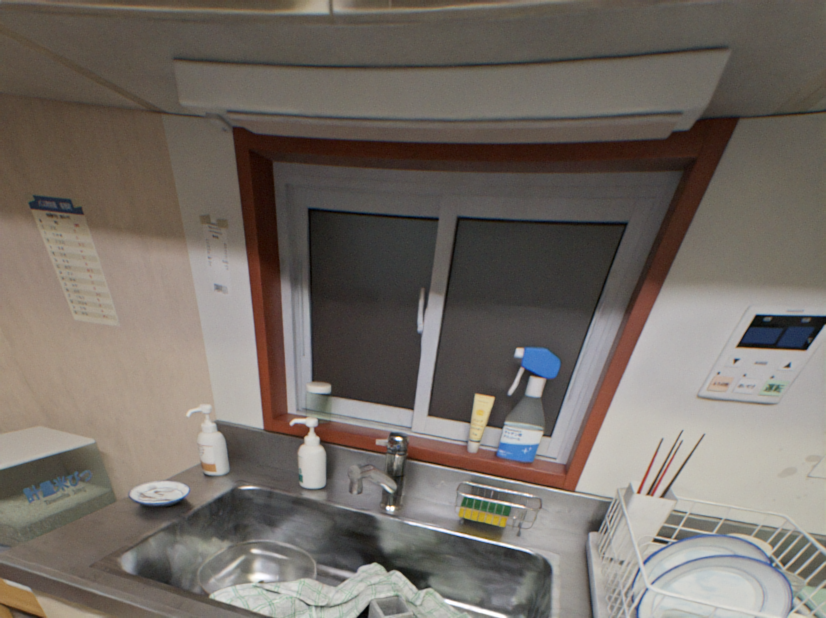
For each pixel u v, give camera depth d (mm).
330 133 590
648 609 602
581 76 470
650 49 446
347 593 888
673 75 453
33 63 686
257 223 832
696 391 757
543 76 477
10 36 606
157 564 834
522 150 660
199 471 1065
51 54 639
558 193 728
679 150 617
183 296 968
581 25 413
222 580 1020
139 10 483
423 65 502
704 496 846
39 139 896
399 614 794
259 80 554
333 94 537
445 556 953
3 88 842
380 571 953
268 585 807
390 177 786
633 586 639
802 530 717
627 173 695
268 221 859
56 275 1047
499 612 984
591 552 834
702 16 395
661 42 434
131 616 658
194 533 914
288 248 902
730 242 652
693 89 454
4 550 1167
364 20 436
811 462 766
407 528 945
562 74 473
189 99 589
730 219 640
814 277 648
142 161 851
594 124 488
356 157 730
